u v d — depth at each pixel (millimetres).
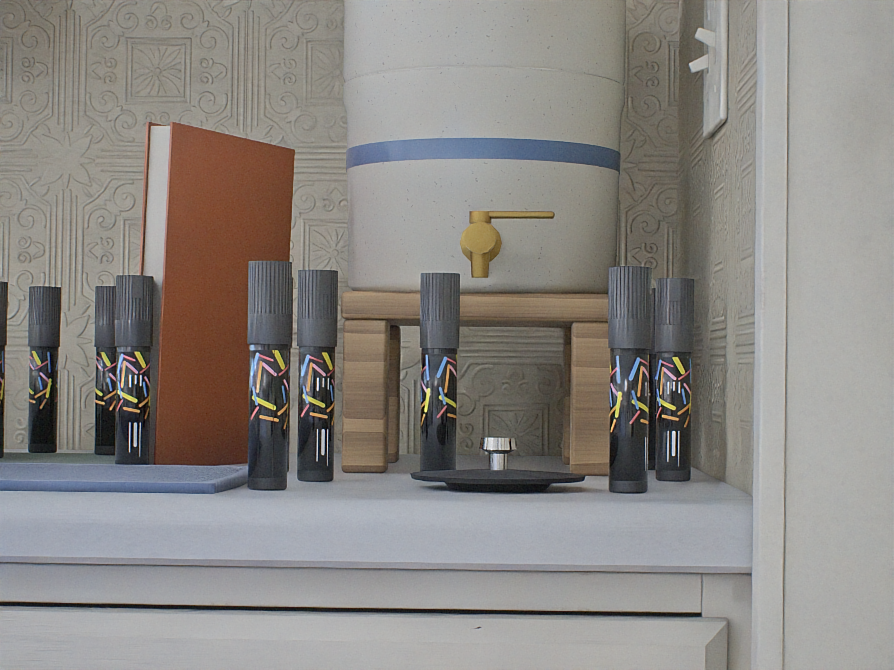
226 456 1506
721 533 1105
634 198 1750
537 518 1110
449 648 1117
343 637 1120
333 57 1759
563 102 1425
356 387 1414
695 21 1600
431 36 1414
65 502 1121
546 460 1657
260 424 1191
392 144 1433
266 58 1760
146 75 1762
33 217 1762
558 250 1425
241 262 1514
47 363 1639
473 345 1751
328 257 1755
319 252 1756
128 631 1124
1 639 1124
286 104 1759
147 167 1424
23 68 1765
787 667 1077
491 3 1407
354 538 1110
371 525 1110
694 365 1580
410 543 1109
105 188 1761
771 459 1075
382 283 1442
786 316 1081
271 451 1191
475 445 1749
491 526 1109
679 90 1738
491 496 1164
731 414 1325
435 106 1415
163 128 1421
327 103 1758
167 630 1124
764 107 1079
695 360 1572
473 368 1750
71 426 1758
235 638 1121
